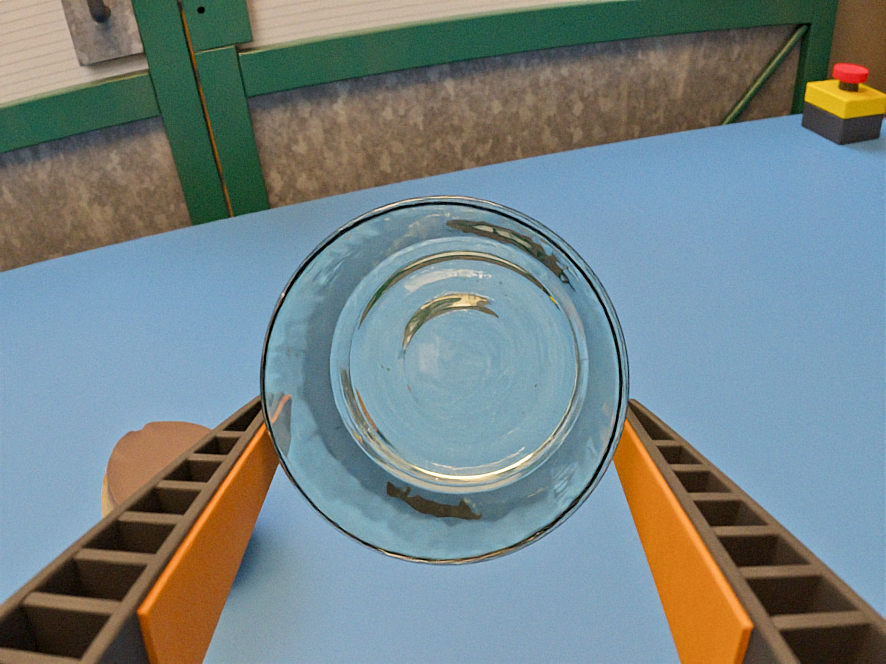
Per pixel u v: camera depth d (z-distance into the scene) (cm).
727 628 7.6
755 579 7.9
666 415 42.9
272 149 80.2
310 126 80.0
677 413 42.9
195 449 11.3
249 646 32.4
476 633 32.2
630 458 12.4
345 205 70.4
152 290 60.2
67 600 7.2
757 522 9.4
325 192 85.2
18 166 72.3
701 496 10.0
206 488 10.0
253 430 12.2
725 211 63.6
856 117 73.5
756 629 7.0
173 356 52.0
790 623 7.0
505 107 85.4
